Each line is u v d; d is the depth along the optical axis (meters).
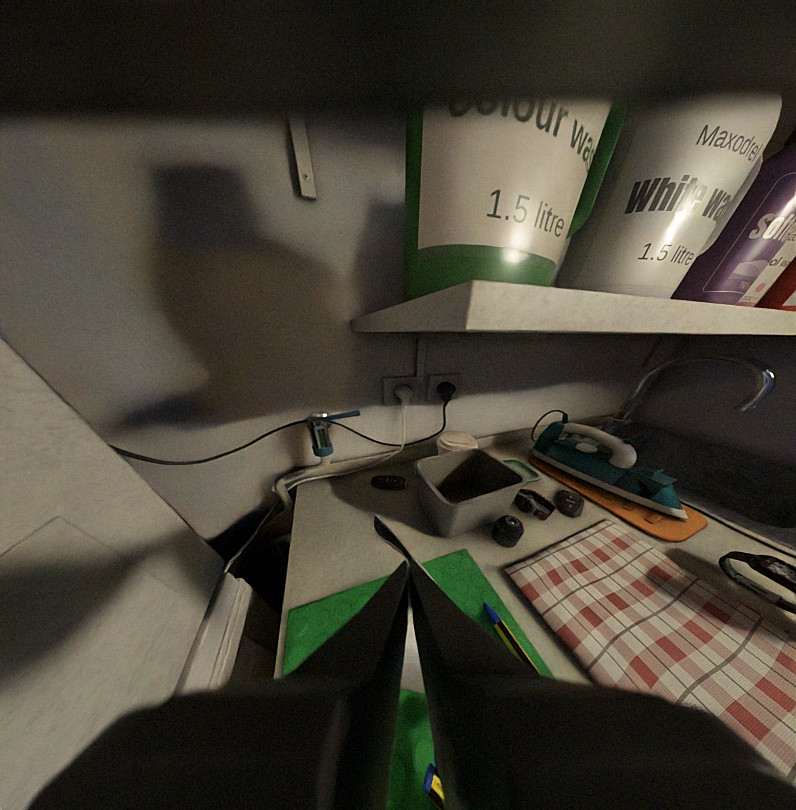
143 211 0.231
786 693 0.202
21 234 0.215
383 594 0.066
